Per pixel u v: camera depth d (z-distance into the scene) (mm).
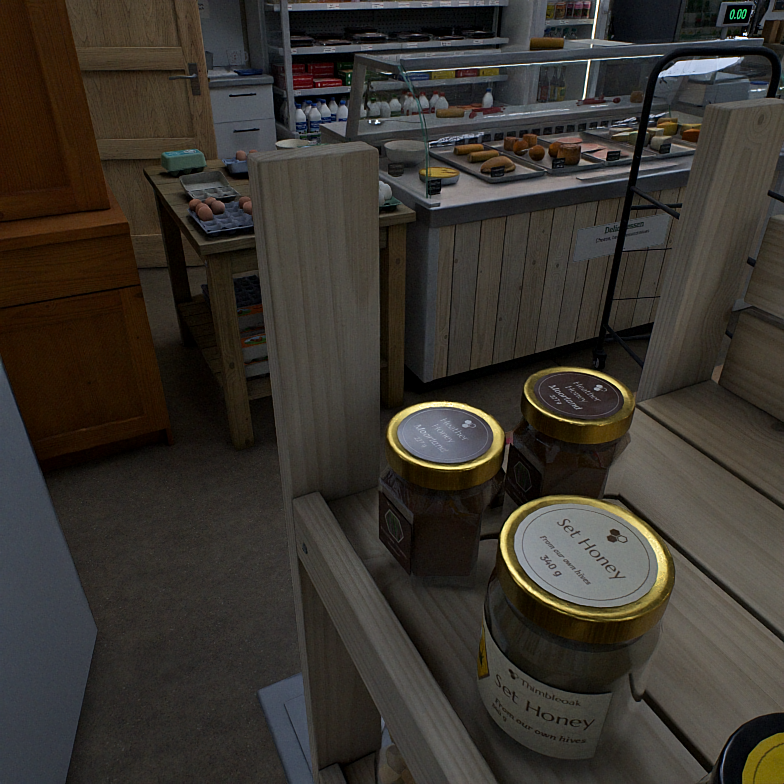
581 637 250
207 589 1934
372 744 624
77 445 2313
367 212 356
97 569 1995
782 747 205
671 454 489
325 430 416
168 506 2226
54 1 1801
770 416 530
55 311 2065
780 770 199
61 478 2343
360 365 403
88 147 2005
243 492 2286
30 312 2034
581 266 2774
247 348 2391
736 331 533
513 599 264
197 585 1946
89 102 3442
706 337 548
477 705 323
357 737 606
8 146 1913
